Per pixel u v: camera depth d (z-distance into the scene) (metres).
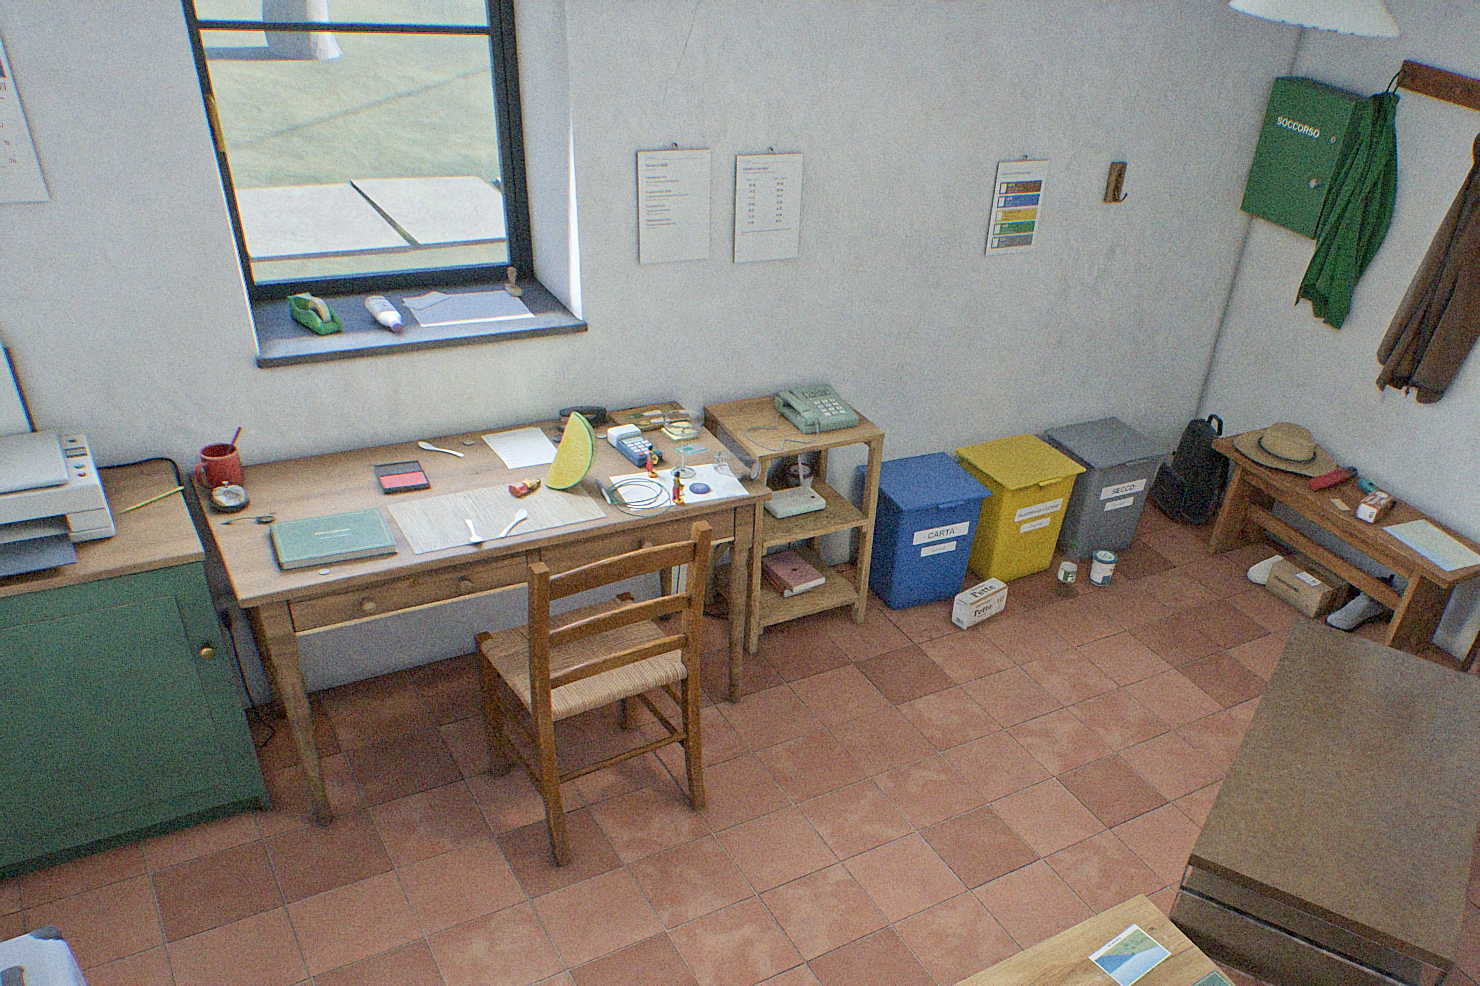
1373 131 3.988
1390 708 3.321
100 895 2.819
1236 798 2.929
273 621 2.683
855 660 3.938
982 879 3.215
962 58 3.545
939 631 4.133
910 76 3.481
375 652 3.529
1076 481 4.472
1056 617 4.297
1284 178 4.306
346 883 2.938
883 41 3.373
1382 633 4.488
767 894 3.078
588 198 3.146
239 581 2.623
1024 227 4.020
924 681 3.892
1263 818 2.882
